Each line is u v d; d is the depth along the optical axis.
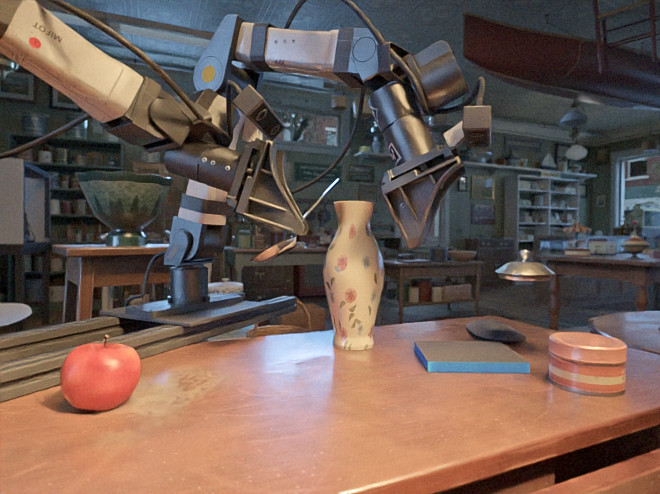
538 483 0.352
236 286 1.955
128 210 1.010
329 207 6.554
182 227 0.680
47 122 4.832
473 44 3.729
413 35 4.574
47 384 0.429
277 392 0.429
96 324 0.622
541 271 0.548
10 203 3.228
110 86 0.458
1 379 0.391
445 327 0.741
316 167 6.446
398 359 0.547
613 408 0.393
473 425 0.357
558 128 8.028
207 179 0.548
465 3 3.930
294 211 0.534
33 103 4.946
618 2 3.874
